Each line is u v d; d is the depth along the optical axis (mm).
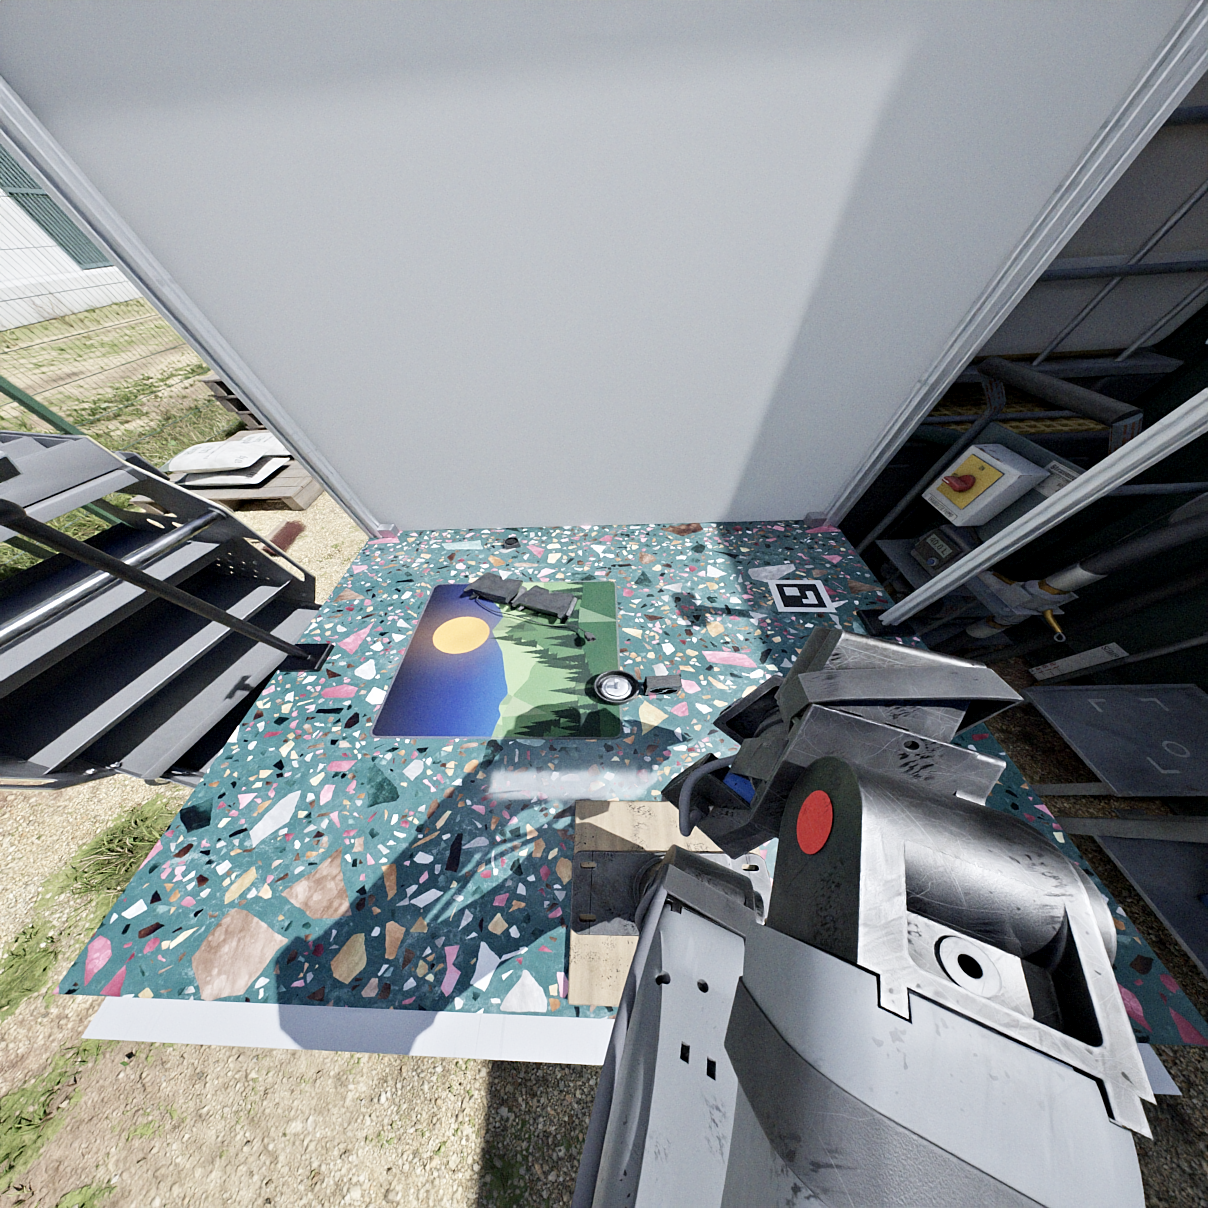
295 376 508
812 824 126
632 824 391
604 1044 297
